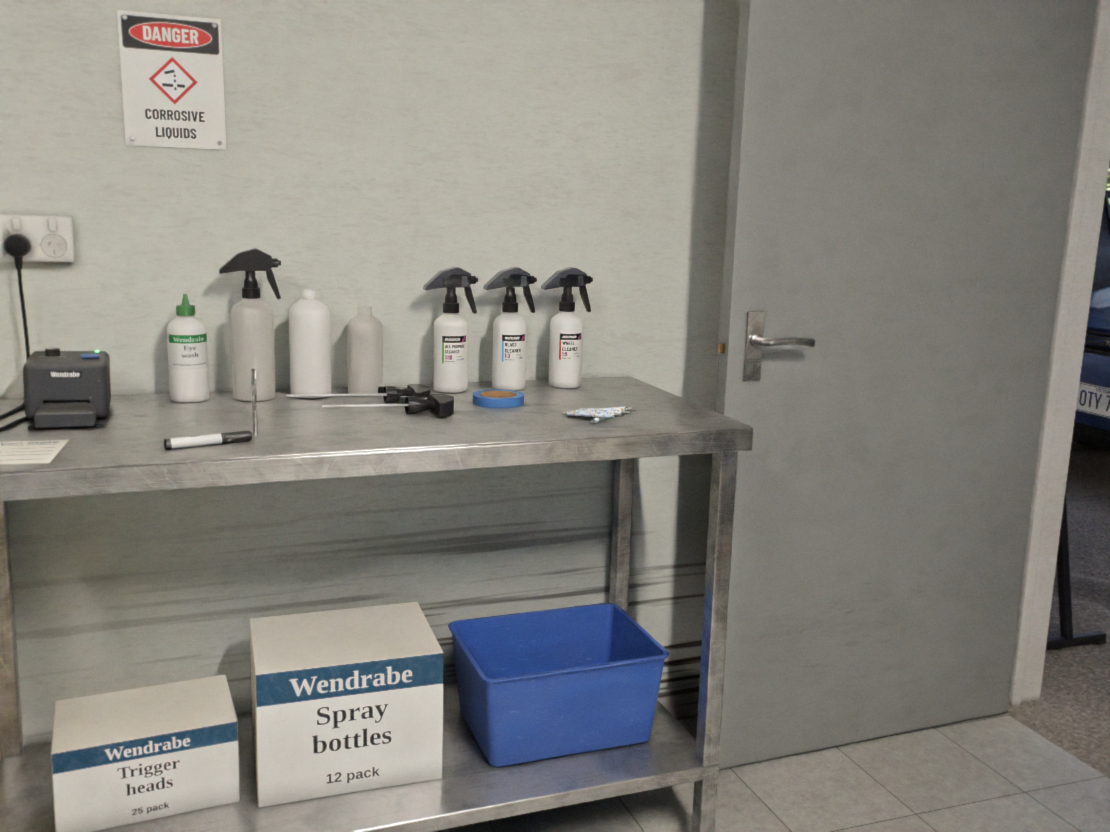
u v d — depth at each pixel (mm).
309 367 2074
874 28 2221
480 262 2287
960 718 2721
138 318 2069
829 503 2424
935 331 2443
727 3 2369
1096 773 2518
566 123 2293
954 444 2533
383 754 1985
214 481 1629
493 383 2253
